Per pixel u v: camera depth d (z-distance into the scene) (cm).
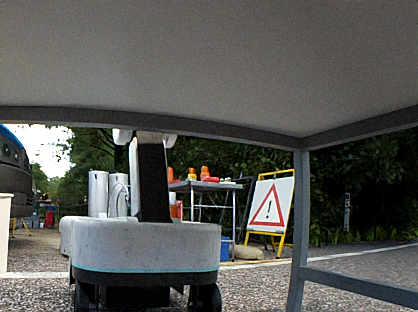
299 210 91.0
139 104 78.8
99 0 36.2
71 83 67.2
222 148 476.2
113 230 80.4
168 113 84.1
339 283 69.3
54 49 51.3
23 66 58.4
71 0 36.5
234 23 36.8
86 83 66.9
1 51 51.7
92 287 130.8
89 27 43.6
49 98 77.5
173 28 41.4
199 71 55.3
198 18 37.6
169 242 80.6
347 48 33.2
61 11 39.3
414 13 18.2
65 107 84.3
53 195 1581.4
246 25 36.5
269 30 36.2
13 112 83.4
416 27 20.2
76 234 88.1
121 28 43.2
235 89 61.0
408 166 334.7
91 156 2791.4
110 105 81.2
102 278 81.2
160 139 93.7
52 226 664.8
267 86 56.0
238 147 470.0
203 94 66.9
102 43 48.5
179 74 58.0
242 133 87.5
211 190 283.4
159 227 80.7
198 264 80.8
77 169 2895.7
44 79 65.2
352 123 63.8
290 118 72.5
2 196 172.8
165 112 83.5
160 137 93.9
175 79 60.7
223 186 225.7
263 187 281.5
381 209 410.4
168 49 48.3
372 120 55.8
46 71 61.0
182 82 61.8
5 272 176.9
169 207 88.2
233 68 51.3
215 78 57.3
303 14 29.7
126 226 80.5
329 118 65.4
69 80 65.5
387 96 42.6
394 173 245.6
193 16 37.3
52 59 55.4
